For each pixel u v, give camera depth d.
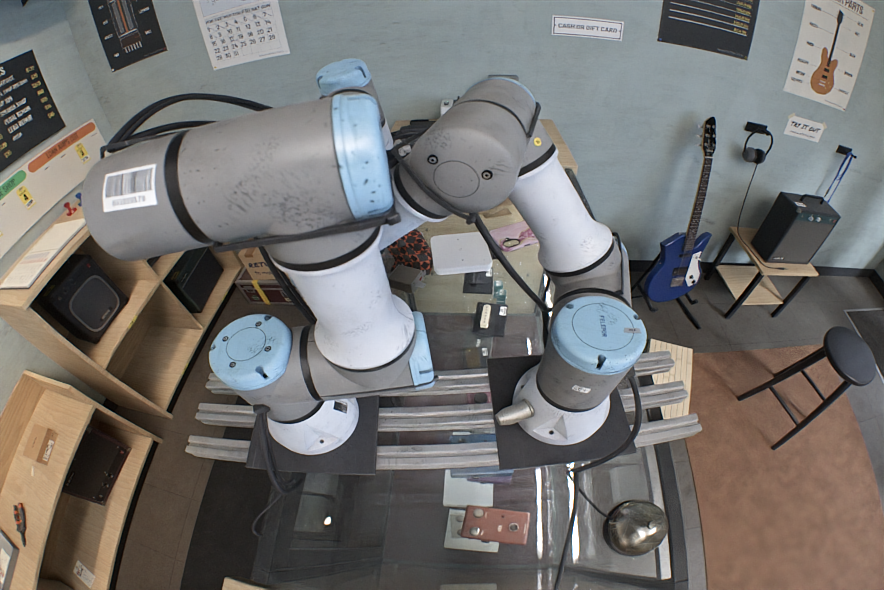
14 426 0.830
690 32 0.957
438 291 1.540
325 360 0.329
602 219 1.713
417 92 1.294
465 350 1.115
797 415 1.206
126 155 0.149
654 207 1.619
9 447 0.774
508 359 0.531
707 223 1.651
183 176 0.147
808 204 1.163
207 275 1.898
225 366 0.310
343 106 0.155
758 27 0.855
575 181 0.977
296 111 0.154
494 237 0.778
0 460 0.708
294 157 0.151
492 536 0.536
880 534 0.621
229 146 0.148
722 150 1.320
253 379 0.305
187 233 0.165
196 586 0.881
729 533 0.922
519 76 1.212
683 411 1.304
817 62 0.866
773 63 0.950
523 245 0.761
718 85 1.096
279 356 0.319
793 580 0.675
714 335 1.605
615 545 0.335
